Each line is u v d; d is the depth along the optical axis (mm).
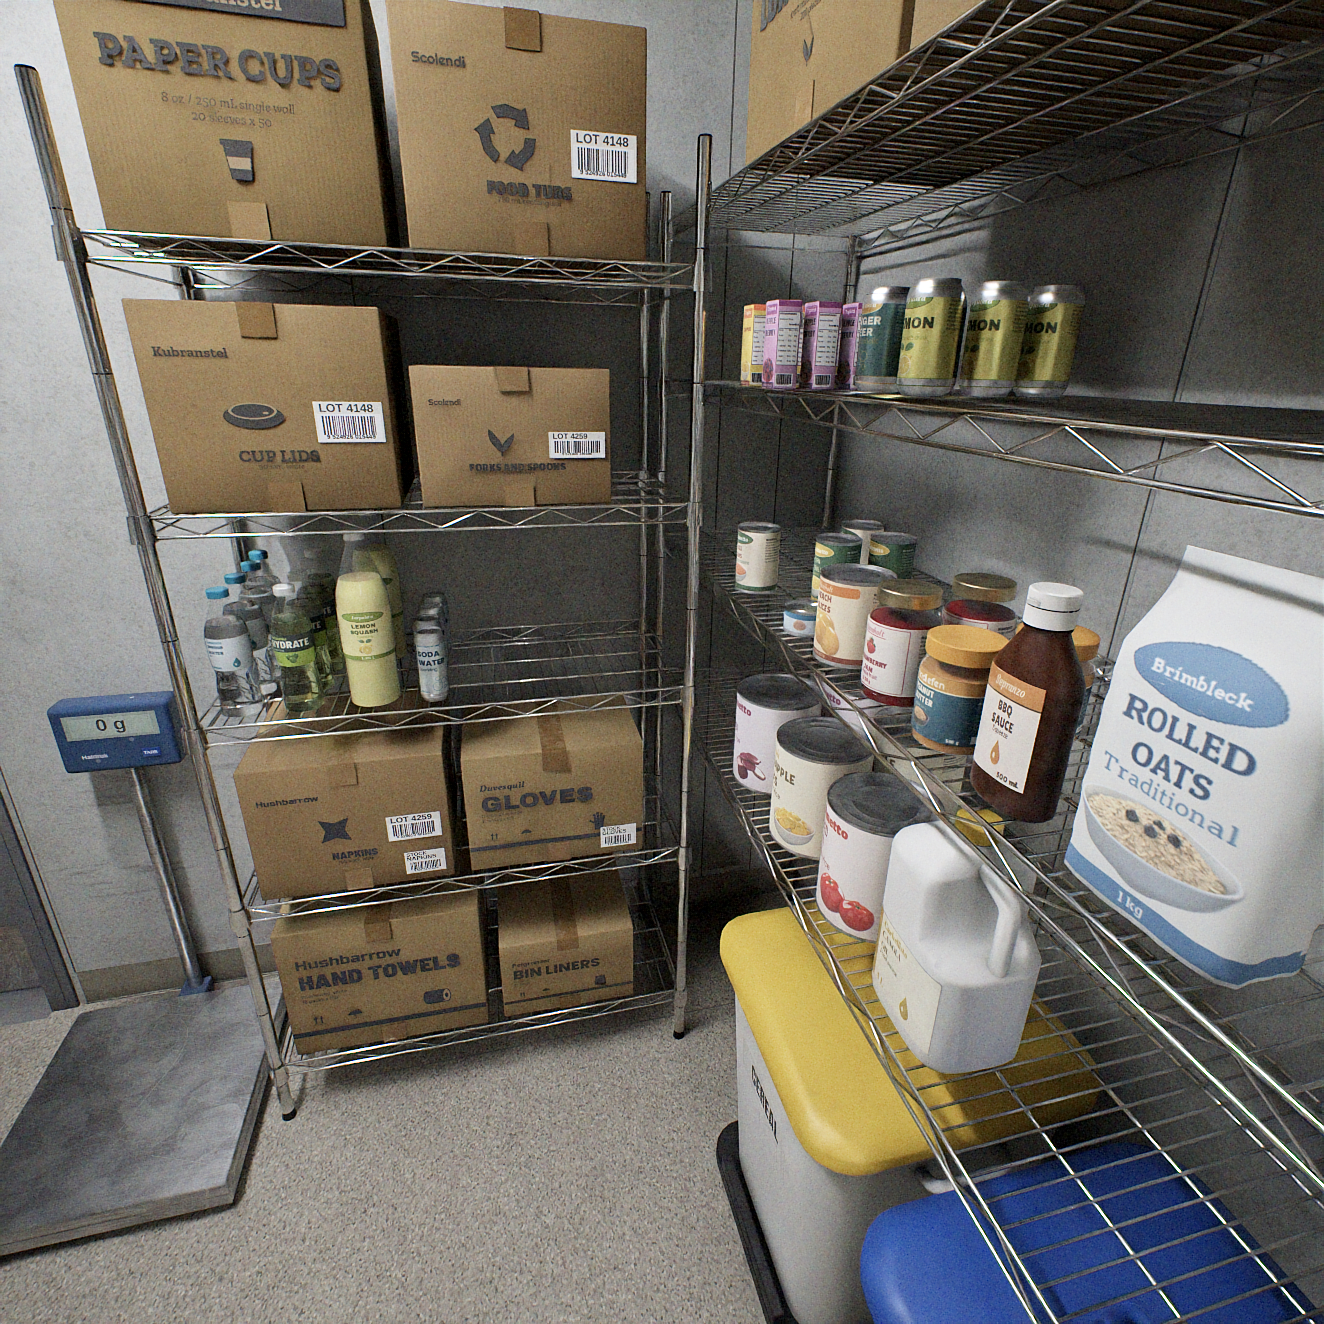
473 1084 1668
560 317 1557
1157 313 937
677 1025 1777
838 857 994
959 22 601
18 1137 1454
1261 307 814
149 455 1461
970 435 1309
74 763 1546
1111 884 541
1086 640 745
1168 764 487
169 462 1102
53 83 1233
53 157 933
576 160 1090
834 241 1641
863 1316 1111
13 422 1387
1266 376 815
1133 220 961
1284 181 782
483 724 1539
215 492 1131
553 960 1635
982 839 772
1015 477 1208
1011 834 1247
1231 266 843
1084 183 1007
